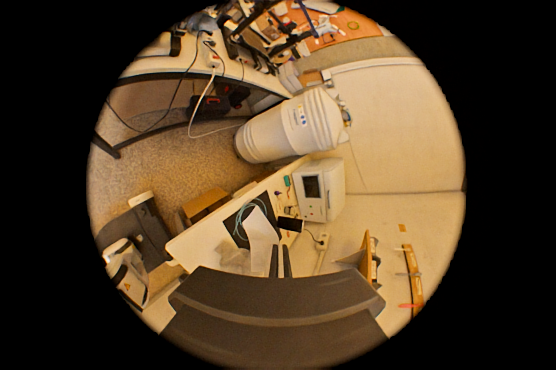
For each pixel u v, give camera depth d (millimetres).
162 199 590
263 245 130
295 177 768
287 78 686
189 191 792
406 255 299
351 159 1018
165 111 538
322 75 671
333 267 506
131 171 375
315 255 635
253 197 482
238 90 851
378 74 453
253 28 403
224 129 1082
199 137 854
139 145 410
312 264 578
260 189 522
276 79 684
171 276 505
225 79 364
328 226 849
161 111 508
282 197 685
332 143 669
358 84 627
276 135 789
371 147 841
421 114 356
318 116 568
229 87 803
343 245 624
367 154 894
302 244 763
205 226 296
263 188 540
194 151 825
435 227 260
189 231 251
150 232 388
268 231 121
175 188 688
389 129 654
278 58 558
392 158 740
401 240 407
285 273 56
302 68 792
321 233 758
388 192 877
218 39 224
